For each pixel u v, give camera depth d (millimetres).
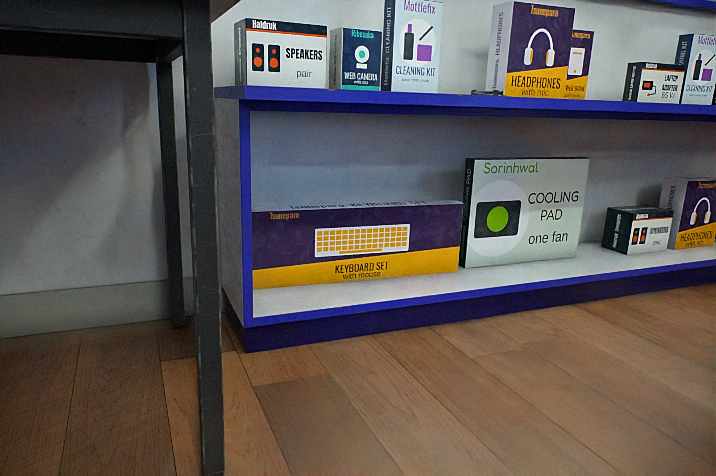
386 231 1191
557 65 1237
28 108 981
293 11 1123
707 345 1132
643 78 1391
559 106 1081
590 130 1514
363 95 911
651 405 894
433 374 973
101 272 1102
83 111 1017
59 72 986
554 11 1198
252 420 815
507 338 1133
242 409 843
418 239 1225
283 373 958
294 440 771
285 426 803
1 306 1041
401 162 1303
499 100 1021
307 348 1057
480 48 1319
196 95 564
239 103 873
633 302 1371
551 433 808
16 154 992
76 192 1047
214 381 653
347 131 1228
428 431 802
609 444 786
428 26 1119
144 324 1142
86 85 1008
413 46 1115
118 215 1087
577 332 1176
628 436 806
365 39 1056
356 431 797
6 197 1002
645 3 1488
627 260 1433
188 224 1147
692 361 1057
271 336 1039
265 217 1088
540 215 1362
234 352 1030
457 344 1097
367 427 807
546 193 1352
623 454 764
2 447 735
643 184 1652
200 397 653
